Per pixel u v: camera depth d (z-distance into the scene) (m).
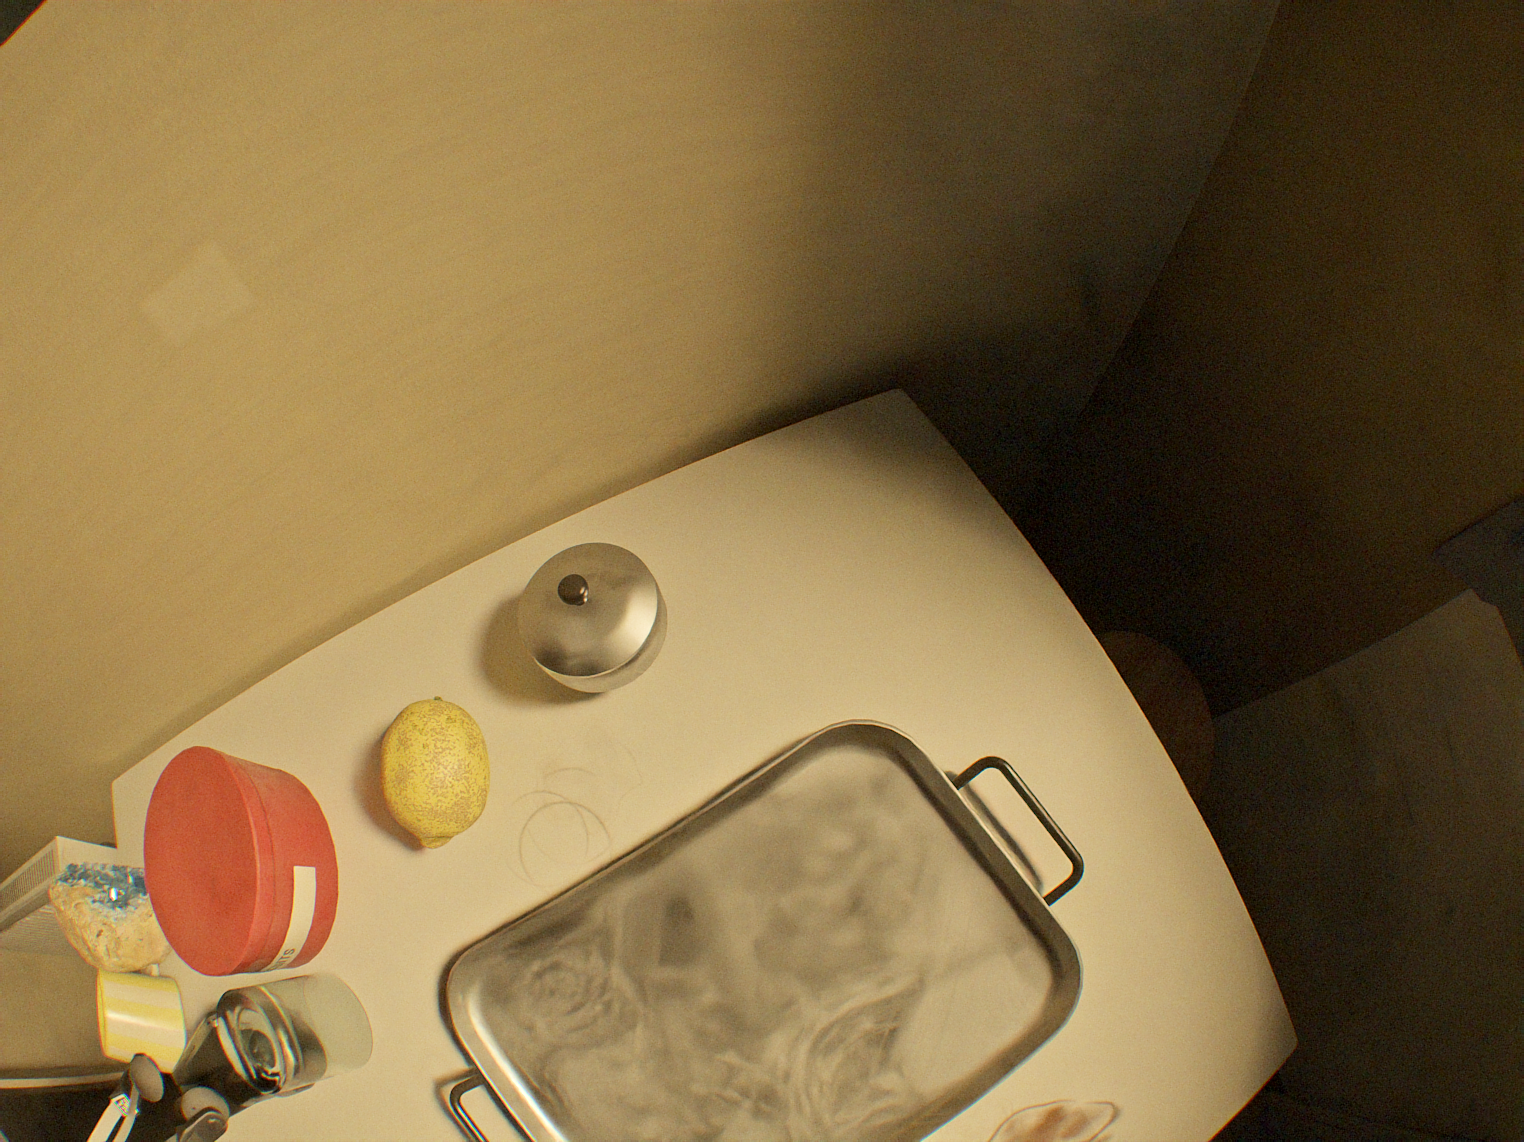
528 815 0.331
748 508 0.430
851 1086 0.257
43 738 0.202
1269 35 0.194
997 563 0.412
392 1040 0.251
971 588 0.403
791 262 0.331
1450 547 0.281
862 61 0.213
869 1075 0.260
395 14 0.101
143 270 0.110
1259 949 0.274
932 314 0.438
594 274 0.275
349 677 0.366
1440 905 0.308
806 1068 0.263
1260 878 0.678
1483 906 0.233
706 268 0.308
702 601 0.397
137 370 0.140
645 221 0.260
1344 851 0.493
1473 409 0.218
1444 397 0.246
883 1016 0.278
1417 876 0.356
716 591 0.400
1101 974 0.283
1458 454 0.251
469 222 0.209
